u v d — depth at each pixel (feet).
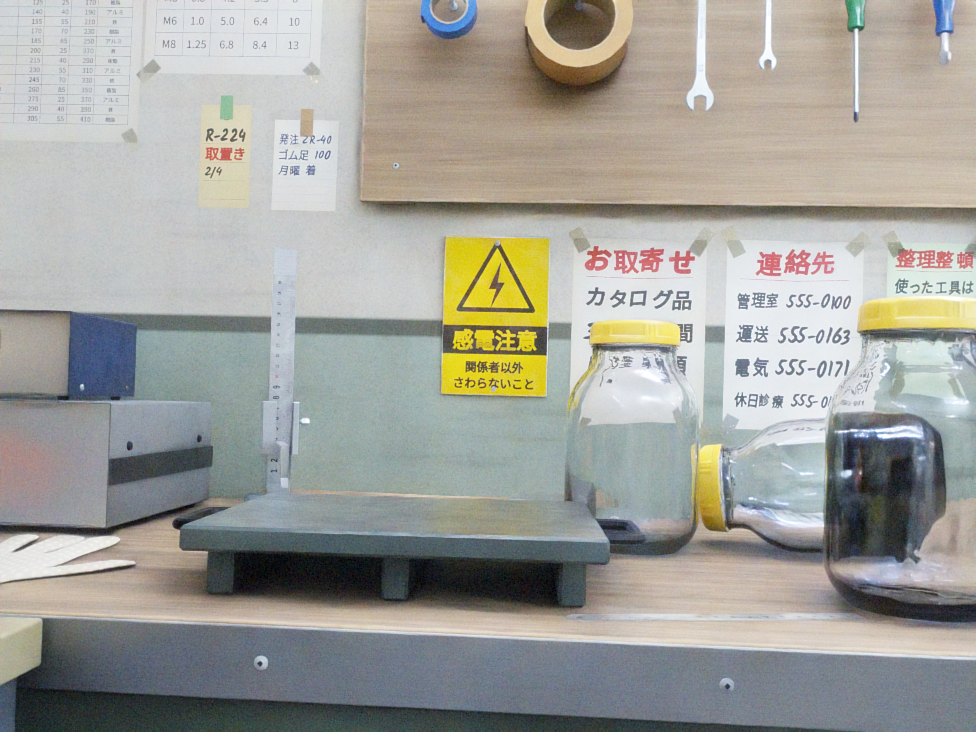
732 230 3.484
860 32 3.391
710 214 3.492
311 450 3.580
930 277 3.420
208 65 3.647
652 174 3.433
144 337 3.640
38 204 3.685
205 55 3.648
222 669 1.640
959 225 3.425
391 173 3.505
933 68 3.369
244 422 3.602
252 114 3.631
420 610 1.775
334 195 3.594
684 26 3.439
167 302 3.637
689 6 3.439
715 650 1.579
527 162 3.468
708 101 3.309
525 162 3.469
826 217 3.460
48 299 3.672
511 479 3.521
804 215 3.466
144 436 2.788
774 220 3.474
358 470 3.564
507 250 3.531
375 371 3.570
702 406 3.471
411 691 1.615
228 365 3.612
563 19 3.472
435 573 2.152
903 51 3.378
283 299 2.995
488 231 3.552
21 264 3.684
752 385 3.458
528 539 1.790
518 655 1.603
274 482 2.978
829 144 3.389
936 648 1.594
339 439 3.573
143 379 3.636
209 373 3.617
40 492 2.611
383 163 3.508
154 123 3.659
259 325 3.607
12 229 3.691
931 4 3.375
